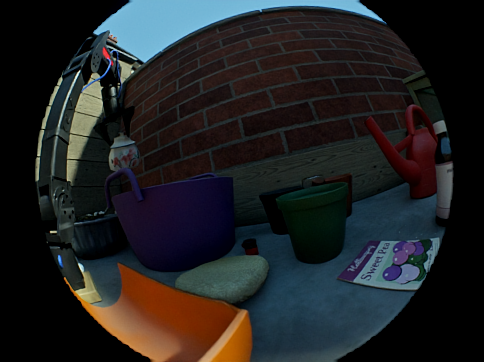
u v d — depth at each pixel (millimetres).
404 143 166
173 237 183
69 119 99
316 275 124
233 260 162
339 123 381
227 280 105
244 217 420
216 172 479
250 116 454
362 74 345
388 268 71
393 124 319
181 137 519
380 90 326
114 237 250
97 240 198
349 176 255
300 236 155
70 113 98
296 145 417
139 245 178
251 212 415
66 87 68
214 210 223
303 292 104
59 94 60
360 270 94
